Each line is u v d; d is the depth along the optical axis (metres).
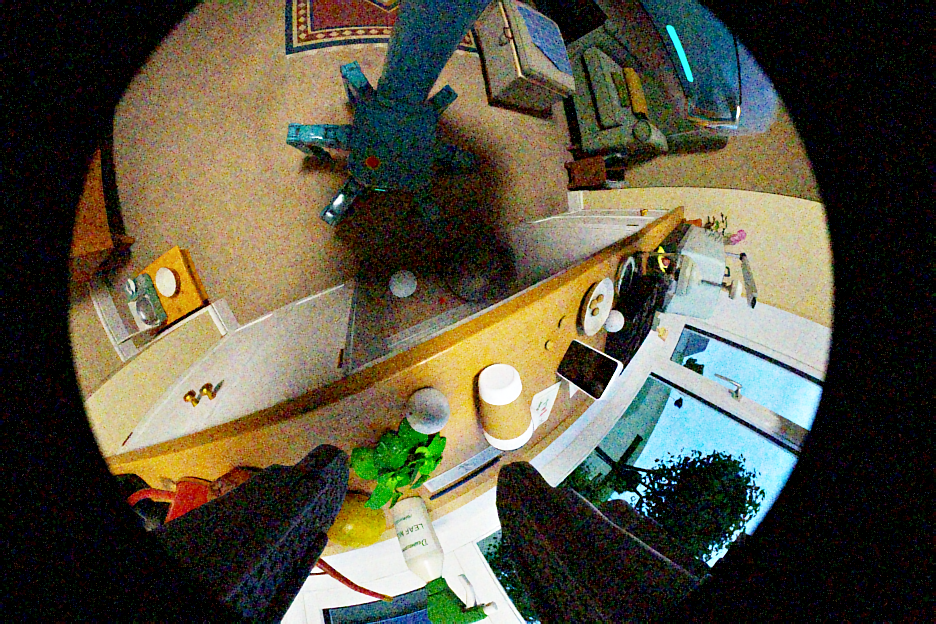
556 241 0.864
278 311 0.607
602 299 0.278
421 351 0.192
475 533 0.315
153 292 0.344
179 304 0.433
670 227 0.496
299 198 0.651
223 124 0.399
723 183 0.622
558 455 0.447
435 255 0.973
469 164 0.678
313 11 0.339
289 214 0.650
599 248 0.677
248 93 0.401
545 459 0.400
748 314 0.401
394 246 0.876
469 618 0.070
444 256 0.995
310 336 0.354
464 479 0.284
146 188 0.272
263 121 0.482
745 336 0.401
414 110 0.507
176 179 0.357
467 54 0.711
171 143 0.287
